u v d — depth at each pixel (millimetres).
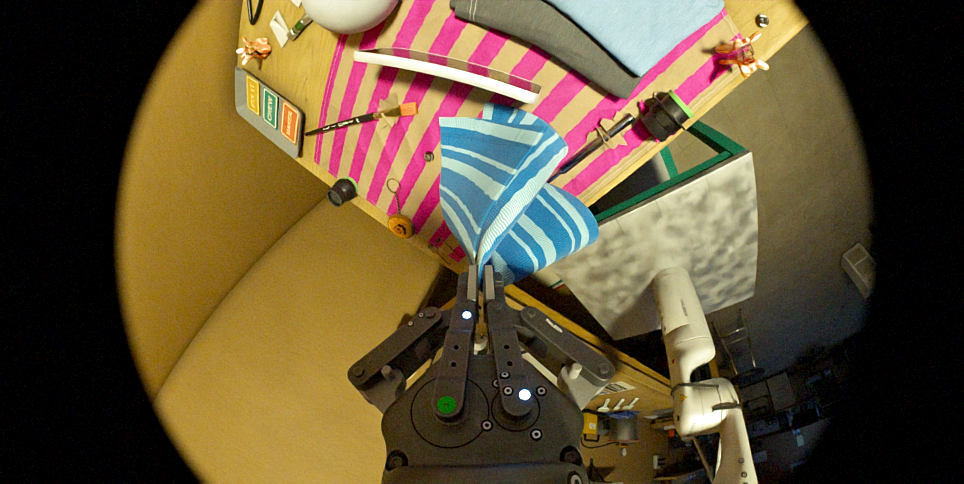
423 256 1148
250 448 340
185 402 267
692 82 161
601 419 1041
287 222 742
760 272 1208
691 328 325
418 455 62
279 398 487
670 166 807
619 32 137
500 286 153
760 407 2296
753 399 2473
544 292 1386
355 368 88
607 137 217
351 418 596
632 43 139
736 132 762
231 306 513
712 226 348
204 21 111
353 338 755
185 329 333
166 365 254
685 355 300
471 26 179
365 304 853
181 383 284
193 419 260
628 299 531
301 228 822
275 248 713
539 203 246
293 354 591
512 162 185
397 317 908
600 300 554
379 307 883
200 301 385
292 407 499
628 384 691
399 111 249
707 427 212
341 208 991
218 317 466
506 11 151
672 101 159
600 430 987
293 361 579
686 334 324
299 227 817
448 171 281
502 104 229
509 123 213
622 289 512
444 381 83
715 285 435
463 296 143
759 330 1640
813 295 1143
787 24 76
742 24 103
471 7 155
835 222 720
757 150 764
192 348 359
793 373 2211
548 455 64
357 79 230
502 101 227
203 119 216
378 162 310
